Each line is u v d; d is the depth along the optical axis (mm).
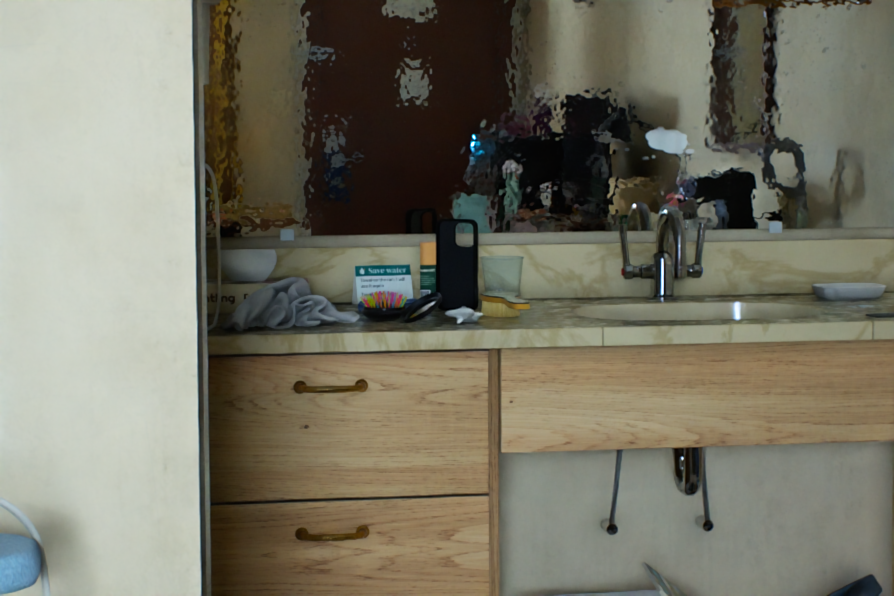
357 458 3426
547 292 3953
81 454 1875
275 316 3454
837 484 4095
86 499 1879
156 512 1890
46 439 1869
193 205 1872
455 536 3461
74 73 1847
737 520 4070
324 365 3405
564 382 3468
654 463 4035
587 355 3470
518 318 3594
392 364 3422
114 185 1860
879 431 3559
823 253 4029
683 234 3816
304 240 3897
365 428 3424
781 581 4094
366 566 3443
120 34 1850
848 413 3548
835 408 3543
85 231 1860
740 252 4004
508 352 3450
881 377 3551
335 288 3891
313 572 3430
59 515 1877
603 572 4037
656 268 3927
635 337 3449
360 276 3834
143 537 1890
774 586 4092
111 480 1881
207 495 2030
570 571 4027
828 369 3536
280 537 3417
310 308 3460
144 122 1860
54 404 1868
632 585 4048
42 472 1871
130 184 1862
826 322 3499
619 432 3489
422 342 3396
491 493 3485
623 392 3485
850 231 4057
